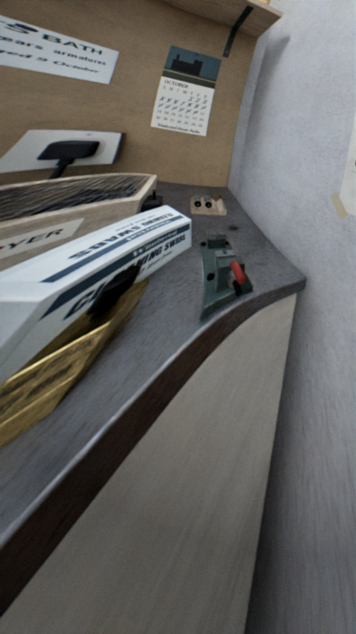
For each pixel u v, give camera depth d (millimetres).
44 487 112
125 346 137
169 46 453
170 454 147
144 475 140
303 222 334
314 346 239
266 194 466
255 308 172
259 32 616
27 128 319
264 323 191
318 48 414
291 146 416
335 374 207
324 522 205
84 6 350
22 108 317
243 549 197
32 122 321
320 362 226
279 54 582
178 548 161
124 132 381
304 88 423
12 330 127
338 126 317
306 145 375
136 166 398
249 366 181
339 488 195
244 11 486
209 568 178
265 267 237
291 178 392
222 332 150
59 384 124
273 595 243
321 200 311
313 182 336
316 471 216
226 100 597
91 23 352
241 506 191
